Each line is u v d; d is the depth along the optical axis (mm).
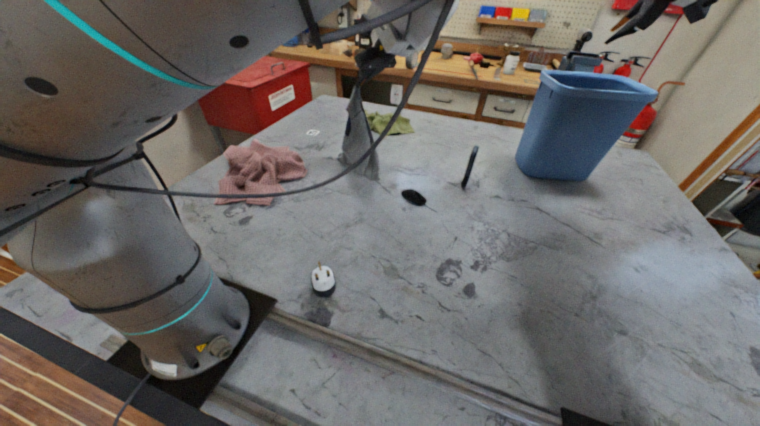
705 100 1408
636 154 1074
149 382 389
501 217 743
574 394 427
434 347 471
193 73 118
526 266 617
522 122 1506
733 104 1254
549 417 386
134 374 395
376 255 620
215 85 138
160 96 122
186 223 667
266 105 1262
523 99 1432
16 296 503
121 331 321
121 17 90
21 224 170
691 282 606
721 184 1672
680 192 882
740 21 1324
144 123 138
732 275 627
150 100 122
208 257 592
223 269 571
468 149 1036
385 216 722
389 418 392
